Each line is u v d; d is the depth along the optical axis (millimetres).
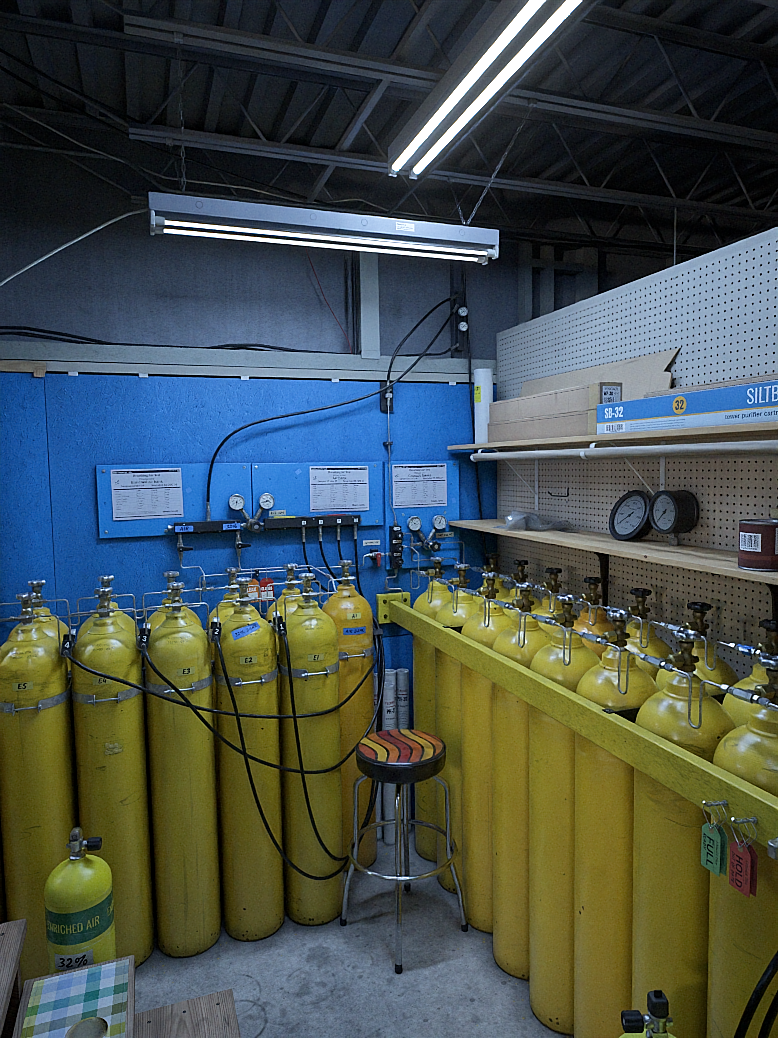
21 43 2384
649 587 2465
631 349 2502
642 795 1704
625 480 2563
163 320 3067
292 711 2536
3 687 2297
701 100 2764
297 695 2640
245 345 3050
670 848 1646
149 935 2550
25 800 2325
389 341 3433
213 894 2599
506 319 3632
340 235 2357
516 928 2403
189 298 3090
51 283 2908
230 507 3034
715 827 1405
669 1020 1360
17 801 2323
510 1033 2187
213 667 2761
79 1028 1730
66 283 2925
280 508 3109
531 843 2226
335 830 2728
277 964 2507
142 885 2508
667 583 2379
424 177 2688
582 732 1858
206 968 2493
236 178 3138
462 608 2833
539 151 3245
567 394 2453
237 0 2126
